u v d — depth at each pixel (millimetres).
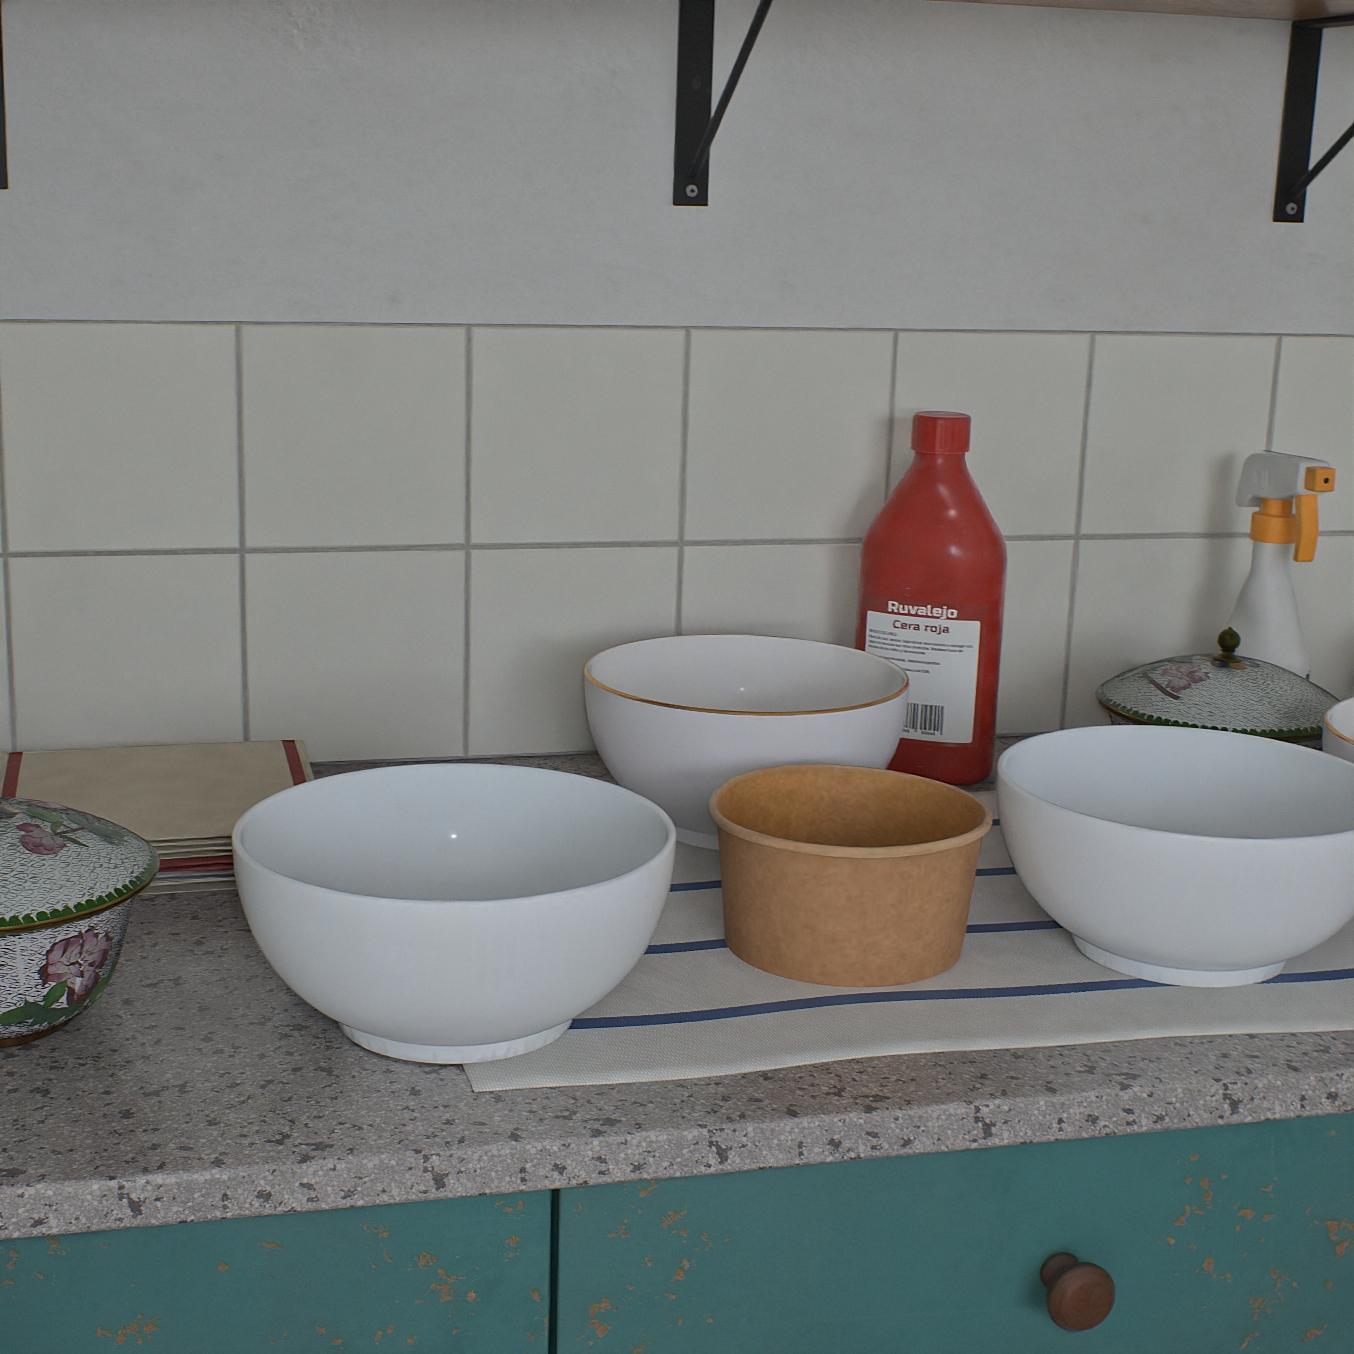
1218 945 1027
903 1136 923
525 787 1078
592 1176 889
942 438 1360
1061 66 1425
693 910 1155
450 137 1335
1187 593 1540
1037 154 1436
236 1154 860
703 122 1367
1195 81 1452
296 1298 885
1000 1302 976
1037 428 1478
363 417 1357
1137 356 1483
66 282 1298
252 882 923
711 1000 1031
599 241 1375
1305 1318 1025
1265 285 1504
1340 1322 1031
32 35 1258
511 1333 915
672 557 1433
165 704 1370
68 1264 855
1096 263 1467
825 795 1167
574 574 1419
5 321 1287
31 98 1266
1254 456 1449
